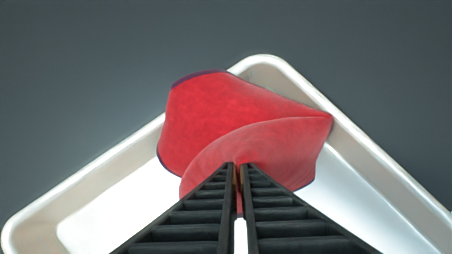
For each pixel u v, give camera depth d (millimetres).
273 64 277
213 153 212
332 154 305
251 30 337
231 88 251
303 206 109
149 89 332
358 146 265
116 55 342
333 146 303
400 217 289
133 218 307
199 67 333
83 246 305
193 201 120
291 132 215
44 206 269
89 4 357
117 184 314
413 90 312
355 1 335
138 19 349
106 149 323
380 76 317
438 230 258
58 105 336
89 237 306
